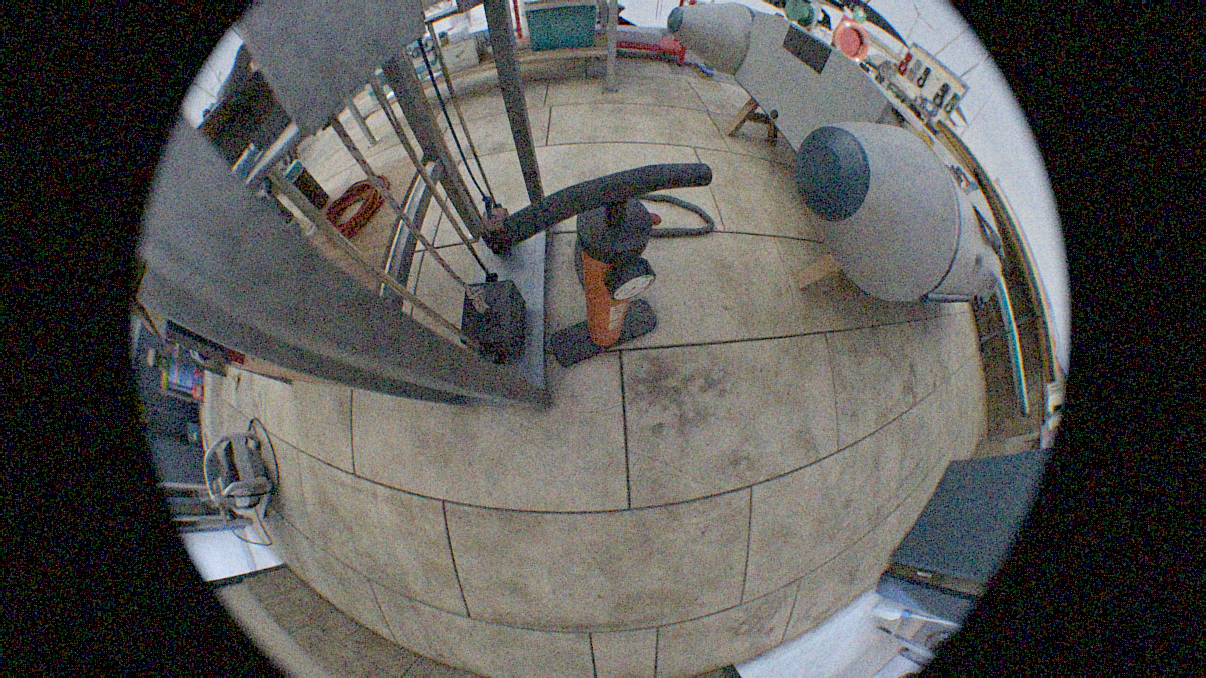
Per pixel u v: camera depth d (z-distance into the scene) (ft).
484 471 2.215
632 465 2.266
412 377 0.569
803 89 1.456
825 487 2.074
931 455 1.897
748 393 2.457
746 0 5.852
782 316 2.707
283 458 1.890
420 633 1.318
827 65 1.003
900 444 2.099
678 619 1.659
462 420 2.356
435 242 2.964
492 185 3.233
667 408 2.425
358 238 1.468
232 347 0.276
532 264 2.741
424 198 1.676
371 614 1.245
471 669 1.159
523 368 2.424
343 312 0.323
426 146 1.634
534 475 2.224
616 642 1.554
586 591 1.829
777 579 1.730
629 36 4.194
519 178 3.261
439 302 2.722
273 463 1.799
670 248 2.930
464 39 2.823
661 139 3.562
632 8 7.895
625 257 1.108
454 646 1.327
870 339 2.626
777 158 3.624
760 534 1.974
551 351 2.585
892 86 3.332
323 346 0.289
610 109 3.832
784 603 1.562
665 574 1.891
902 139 0.578
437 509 2.047
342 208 1.568
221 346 0.913
